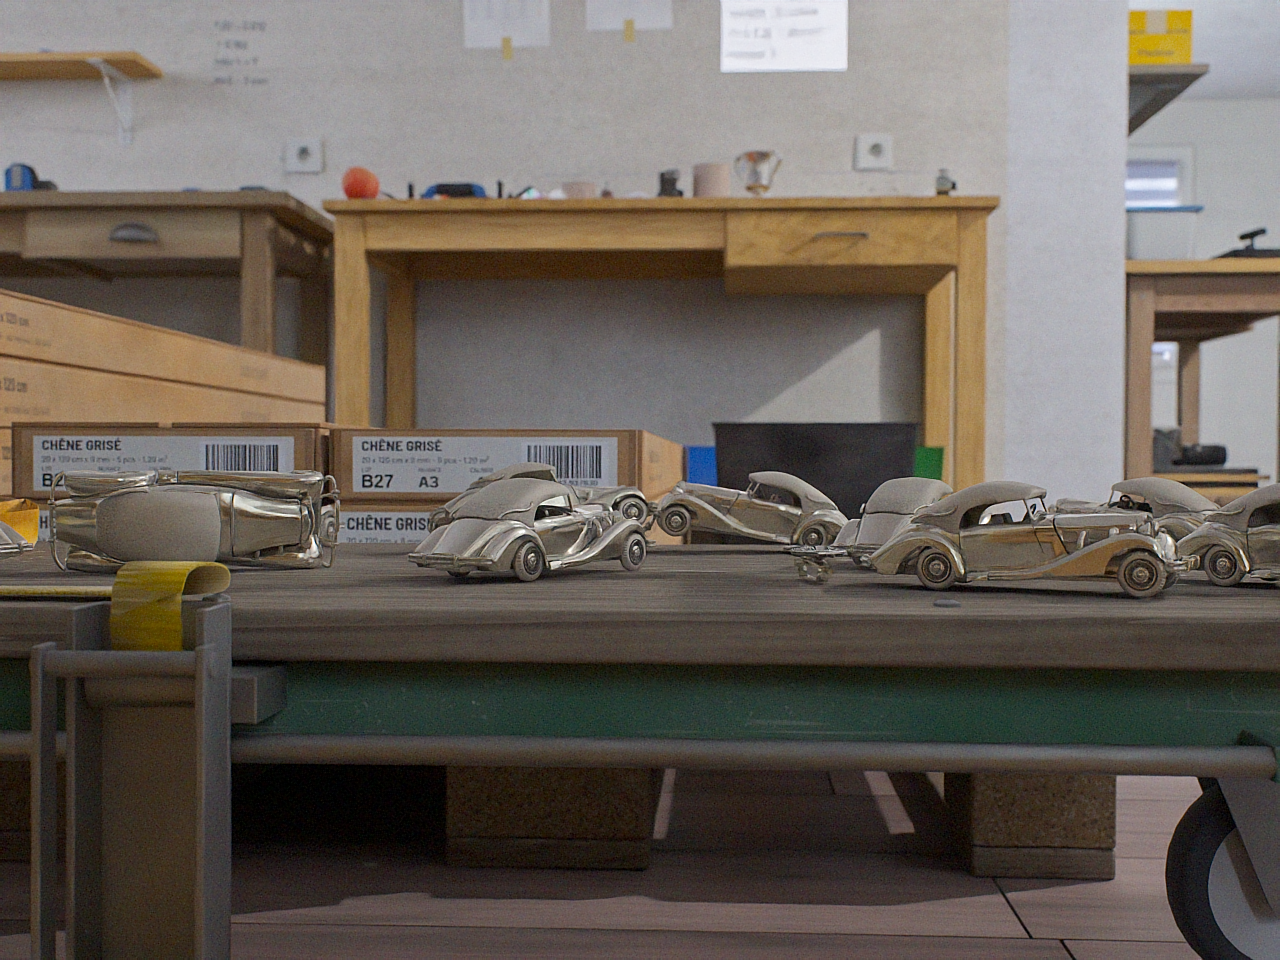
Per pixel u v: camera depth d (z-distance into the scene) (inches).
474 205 126.06
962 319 125.32
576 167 149.17
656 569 28.55
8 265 148.27
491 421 150.10
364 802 51.93
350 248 127.87
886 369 147.97
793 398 148.50
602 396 149.47
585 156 149.11
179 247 128.98
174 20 150.98
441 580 25.68
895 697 20.76
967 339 125.33
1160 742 20.59
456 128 149.72
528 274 147.57
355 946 36.49
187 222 128.90
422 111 149.86
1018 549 23.36
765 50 147.98
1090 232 146.71
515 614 20.44
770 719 20.86
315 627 20.56
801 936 37.35
